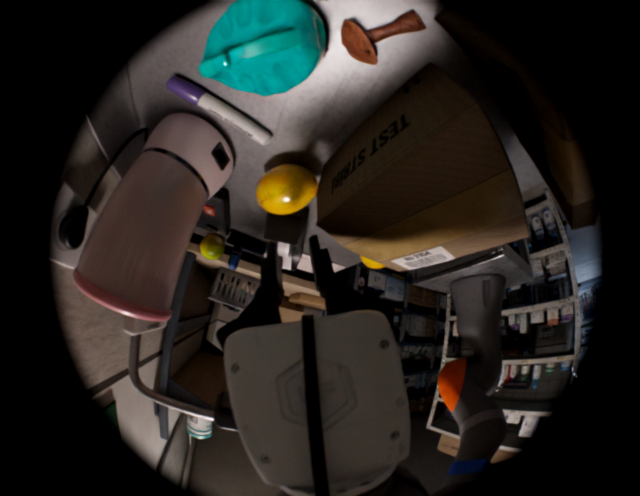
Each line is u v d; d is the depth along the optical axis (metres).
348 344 0.092
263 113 0.143
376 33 0.057
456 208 0.097
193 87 0.100
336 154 0.171
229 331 0.112
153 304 0.113
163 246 0.125
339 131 0.156
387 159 0.087
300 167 0.184
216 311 1.740
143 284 0.104
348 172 0.127
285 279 0.640
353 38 0.058
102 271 0.073
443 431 0.807
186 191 0.143
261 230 0.398
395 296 2.594
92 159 0.081
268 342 0.091
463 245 0.133
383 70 0.091
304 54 0.063
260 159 0.205
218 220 0.326
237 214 0.347
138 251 0.101
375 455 0.054
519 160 0.110
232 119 0.136
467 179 0.075
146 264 0.108
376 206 0.117
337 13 0.053
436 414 2.326
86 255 0.066
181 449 0.445
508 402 0.628
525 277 0.419
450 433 0.749
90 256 0.068
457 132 0.055
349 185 0.119
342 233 0.163
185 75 0.090
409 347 2.480
